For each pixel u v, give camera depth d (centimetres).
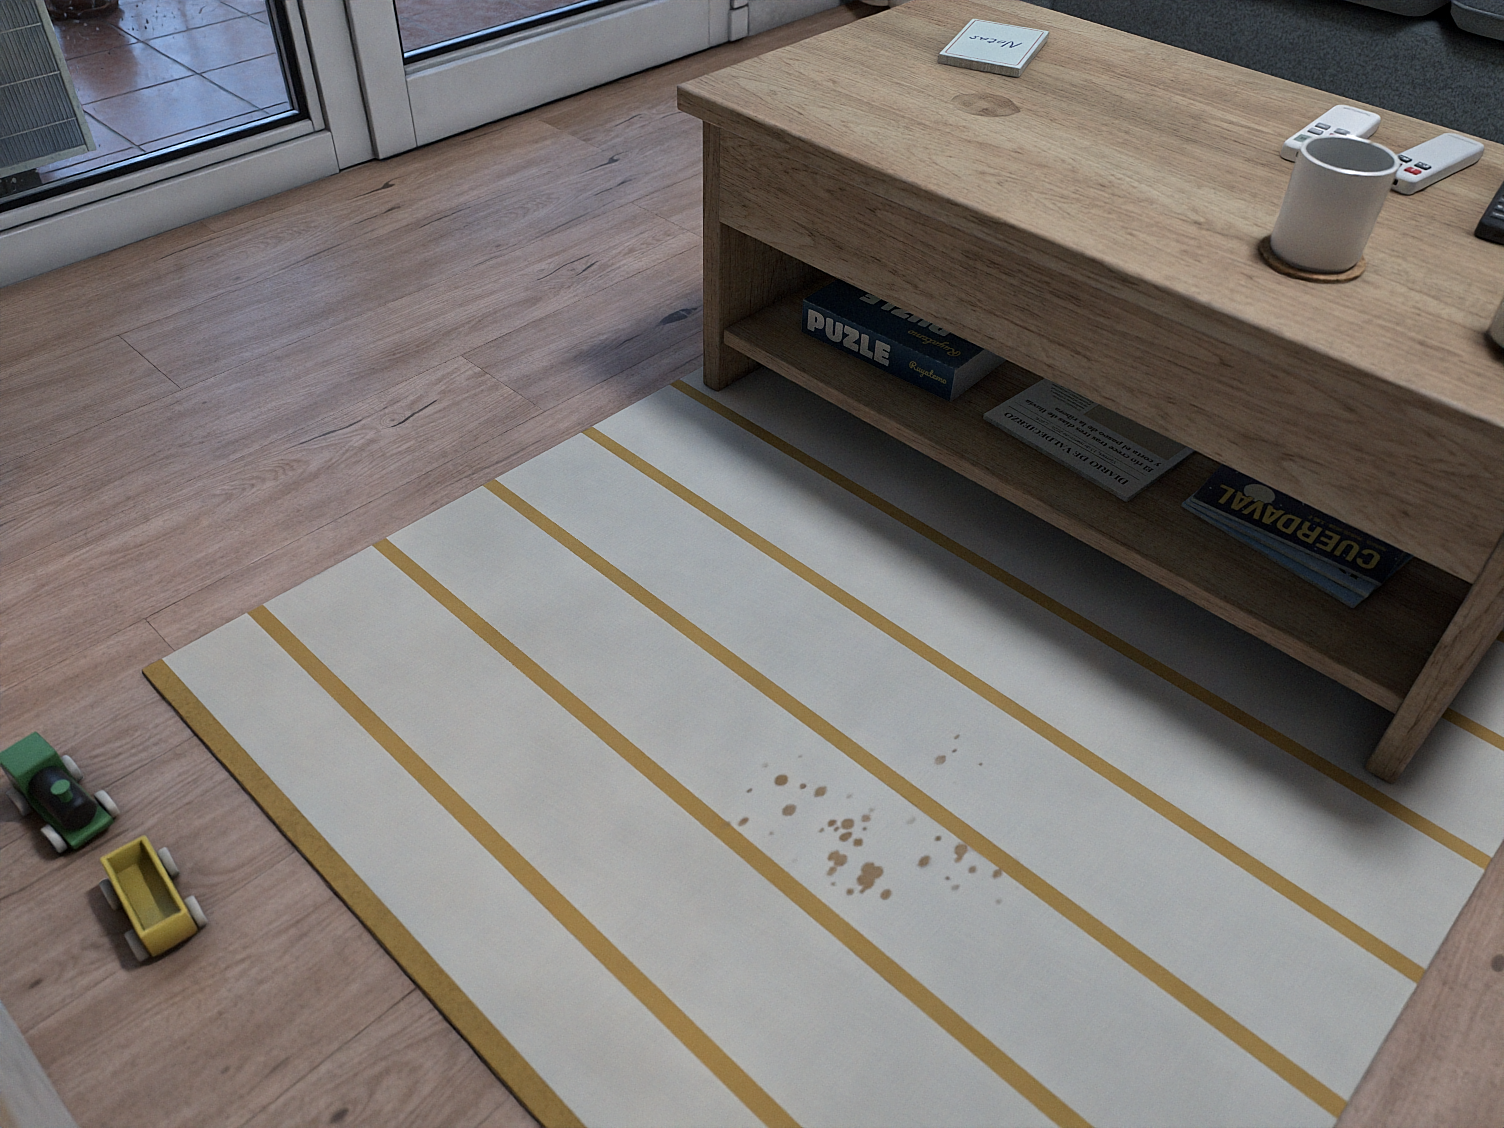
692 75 252.2
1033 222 114.5
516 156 221.2
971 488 151.5
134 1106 93.5
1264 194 120.2
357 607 133.5
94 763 117.6
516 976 101.6
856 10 284.5
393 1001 100.3
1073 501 134.7
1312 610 122.7
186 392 163.8
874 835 112.8
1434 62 202.9
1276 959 104.4
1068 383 122.6
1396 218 116.9
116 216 189.9
